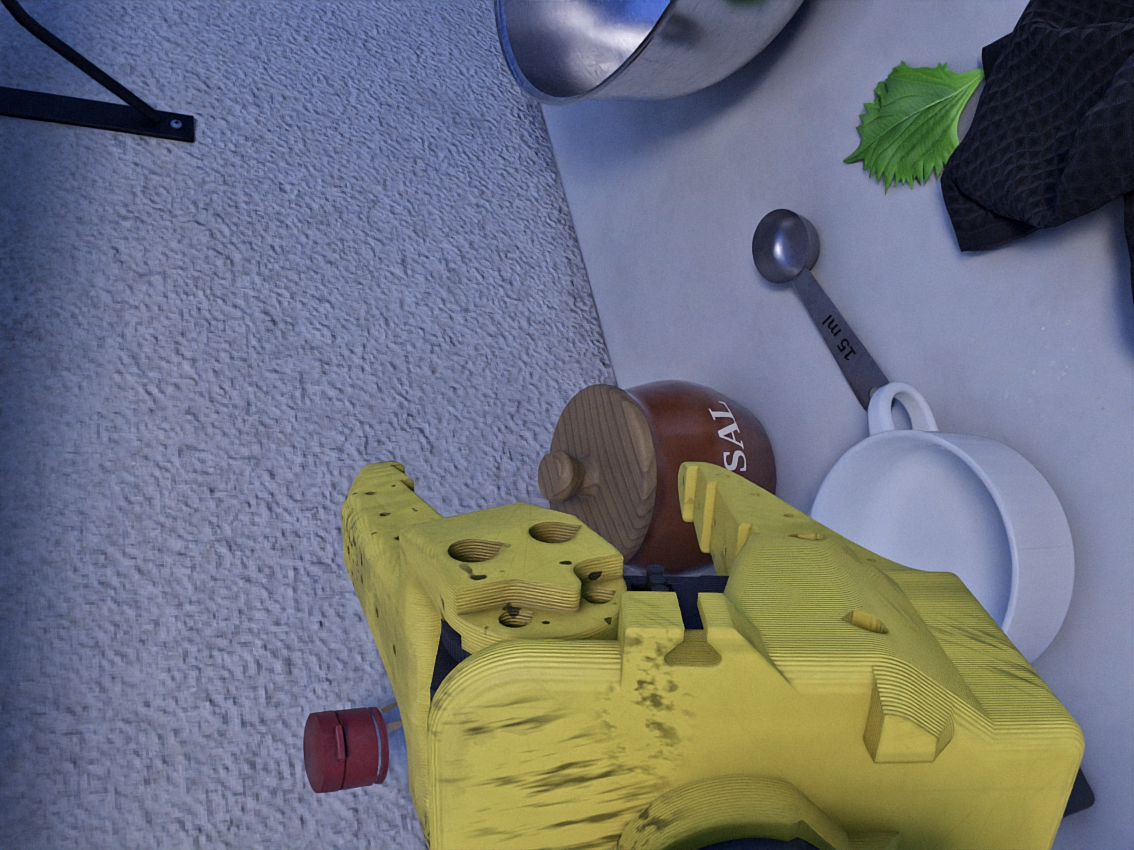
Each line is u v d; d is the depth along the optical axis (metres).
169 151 0.597
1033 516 0.334
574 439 0.510
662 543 0.475
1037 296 0.371
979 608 0.104
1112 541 0.339
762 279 0.524
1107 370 0.344
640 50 0.421
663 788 0.083
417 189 0.687
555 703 0.079
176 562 0.471
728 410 0.491
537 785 0.083
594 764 0.082
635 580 0.108
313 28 0.723
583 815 0.084
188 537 0.480
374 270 0.629
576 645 0.081
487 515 0.111
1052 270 0.365
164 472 0.491
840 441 0.467
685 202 0.591
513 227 0.715
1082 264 0.354
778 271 0.501
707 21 0.422
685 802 0.081
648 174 0.629
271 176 0.627
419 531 0.106
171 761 0.423
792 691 0.079
